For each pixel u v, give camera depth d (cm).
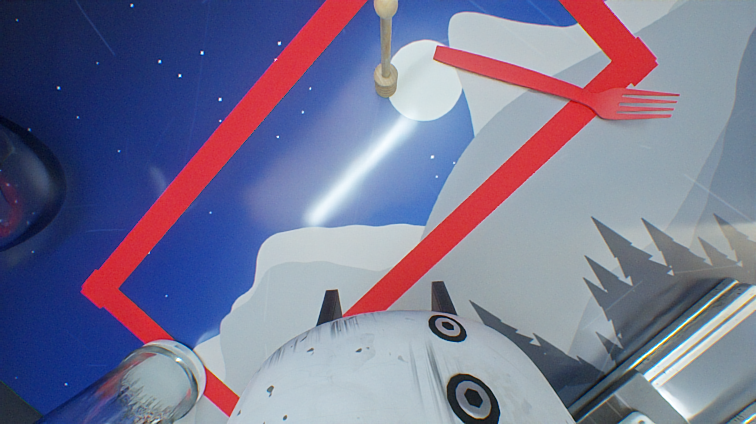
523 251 23.9
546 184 23.1
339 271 24.7
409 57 22.3
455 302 24.7
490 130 22.8
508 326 24.8
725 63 21.5
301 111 23.1
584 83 22.1
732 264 23.4
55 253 25.4
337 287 24.8
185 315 25.7
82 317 26.1
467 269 24.3
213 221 24.5
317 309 25.2
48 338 26.4
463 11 21.7
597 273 23.9
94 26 22.8
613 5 21.3
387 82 20.1
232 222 24.4
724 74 21.6
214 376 26.3
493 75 21.7
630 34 21.5
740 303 21.8
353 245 24.3
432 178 23.4
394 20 22.0
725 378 24.7
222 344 25.9
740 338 24.2
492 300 24.5
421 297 24.7
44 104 23.7
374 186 23.6
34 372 27.0
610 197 23.1
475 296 24.5
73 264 25.4
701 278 23.7
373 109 22.9
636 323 24.3
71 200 24.7
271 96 23.0
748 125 22.0
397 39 22.1
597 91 22.1
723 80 21.7
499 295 24.4
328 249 24.4
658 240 23.4
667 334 23.7
